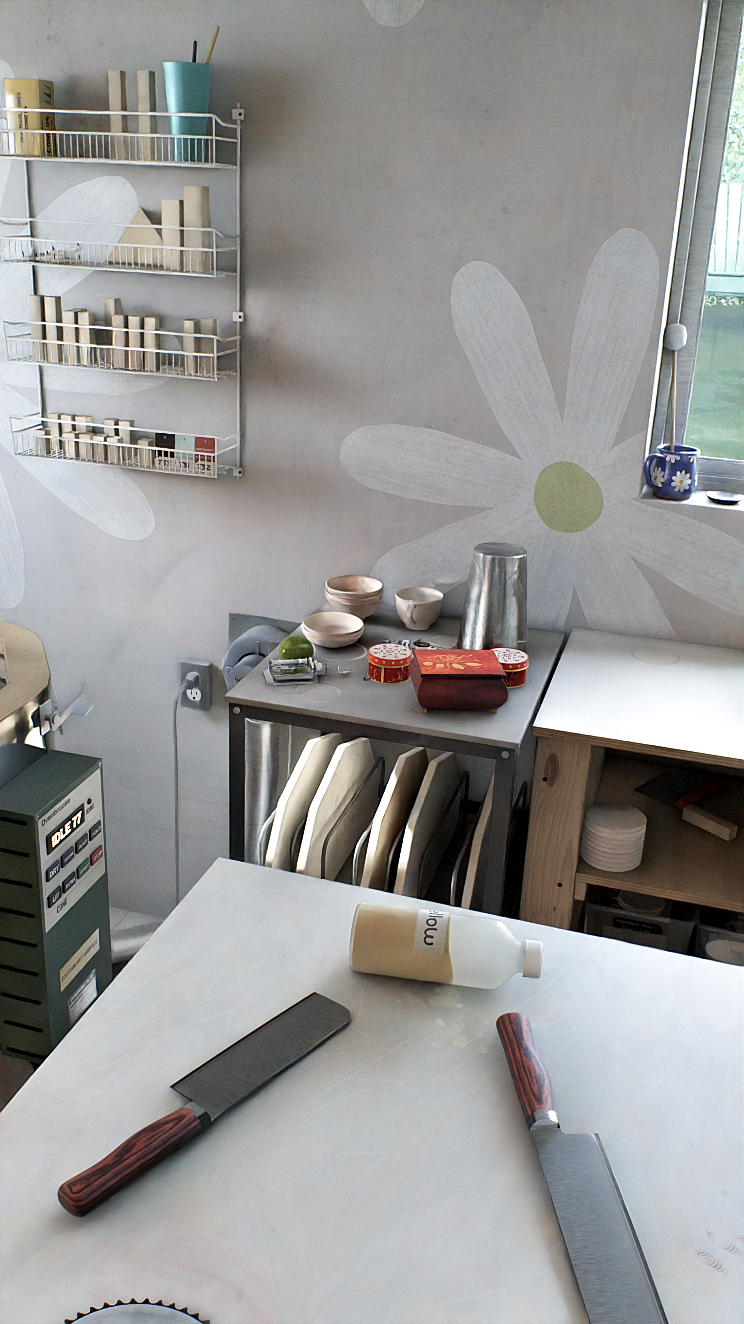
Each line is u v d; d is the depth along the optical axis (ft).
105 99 7.462
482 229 7.081
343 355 7.593
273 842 7.089
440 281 7.257
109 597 8.735
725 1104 2.962
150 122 7.164
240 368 7.824
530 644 7.566
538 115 6.777
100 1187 2.551
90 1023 3.145
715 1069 3.081
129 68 7.352
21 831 5.503
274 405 7.846
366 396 7.644
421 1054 3.087
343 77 7.009
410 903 3.744
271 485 8.051
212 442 7.709
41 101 7.330
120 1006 3.215
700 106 6.888
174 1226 2.543
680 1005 3.323
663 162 6.676
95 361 7.811
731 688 6.893
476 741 6.243
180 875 9.449
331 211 7.300
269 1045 3.067
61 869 5.775
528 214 6.978
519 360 7.284
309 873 7.114
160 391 8.046
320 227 7.353
